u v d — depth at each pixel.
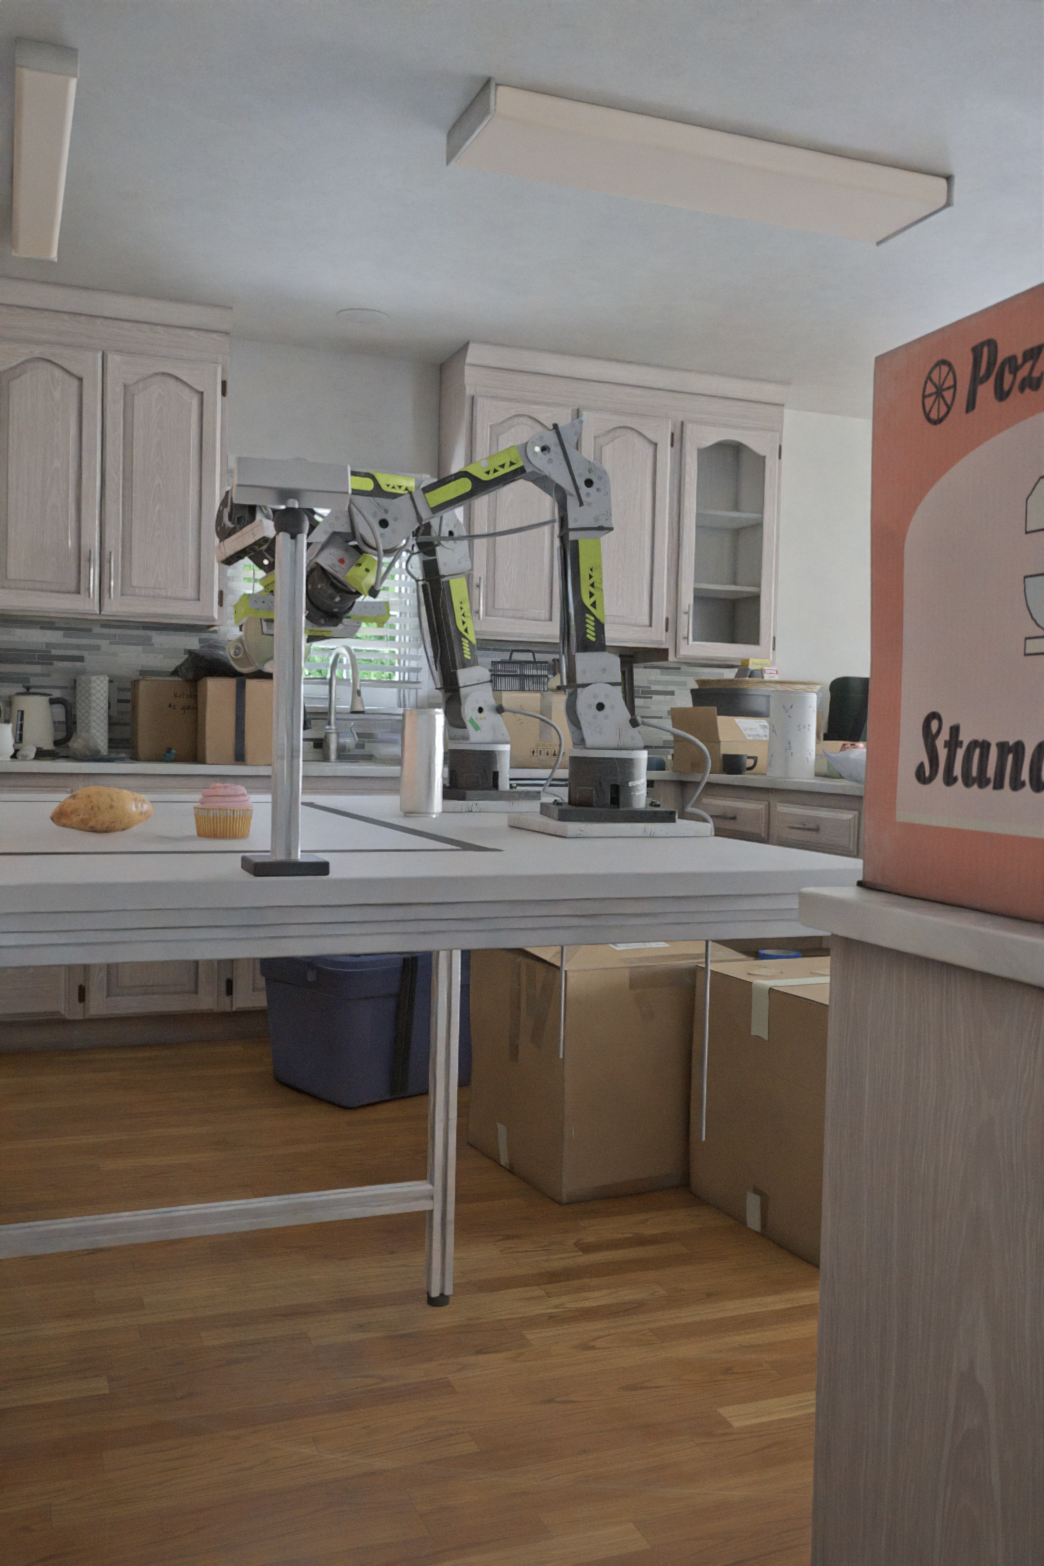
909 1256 1.007
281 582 1.053
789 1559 1.692
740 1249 2.716
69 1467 1.860
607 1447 1.947
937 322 4.476
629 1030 2.998
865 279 4.078
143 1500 1.786
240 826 1.398
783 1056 2.732
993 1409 0.920
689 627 5.149
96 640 4.722
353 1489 1.824
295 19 2.663
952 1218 0.962
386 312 4.514
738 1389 2.131
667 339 4.742
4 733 4.105
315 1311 2.378
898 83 2.862
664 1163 3.057
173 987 4.264
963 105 2.953
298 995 3.758
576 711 1.584
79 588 4.387
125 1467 1.864
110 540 4.408
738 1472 1.889
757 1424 2.023
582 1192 2.965
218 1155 3.230
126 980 4.206
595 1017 2.962
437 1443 1.947
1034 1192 0.886
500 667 5.025
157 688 4.492
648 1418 2.033
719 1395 2.110
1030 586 0.934
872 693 1.118
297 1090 3.827
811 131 3.097
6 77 2.933
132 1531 1.716
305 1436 1.957
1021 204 3.485
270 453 4.921
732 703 5.065
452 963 2.390
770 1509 1.801
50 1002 4.126
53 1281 2.478
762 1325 2.366
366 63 2.832
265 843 1.341
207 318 4.488
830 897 1.065
